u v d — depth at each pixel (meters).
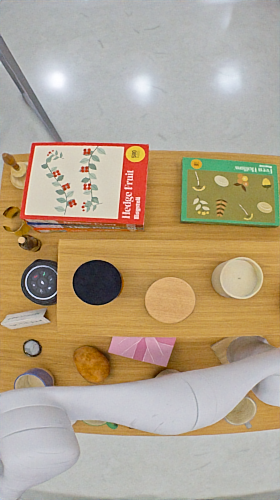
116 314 0.692
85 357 0.813
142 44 1.780
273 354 0.535
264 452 1.494
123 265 0.702
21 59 1.800
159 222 0.902
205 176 0.861
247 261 0.624
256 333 0.677
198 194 0.856
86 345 0.873
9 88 1.776
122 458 1.521
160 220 0.903
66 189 0.760
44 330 0.881
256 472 1.479
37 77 1.776
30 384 0.858
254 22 1.786
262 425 0.827
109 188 0.757
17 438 0.309
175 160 0.920
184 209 0.853
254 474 1.478
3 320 0.851
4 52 0.841
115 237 0.902
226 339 0.848
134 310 0.691
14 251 0.907
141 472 1.507
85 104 1.741
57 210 0.755
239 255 0.696
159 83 1.741
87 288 0.606
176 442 1.523
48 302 0.842
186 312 0.595
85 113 1.734
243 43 1.764
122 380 0.859
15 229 0.914
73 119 1.732
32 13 1.852
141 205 0.750
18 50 1.811
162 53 1.767
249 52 1.754
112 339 0.813
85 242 0.711
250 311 0.682
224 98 1.719
